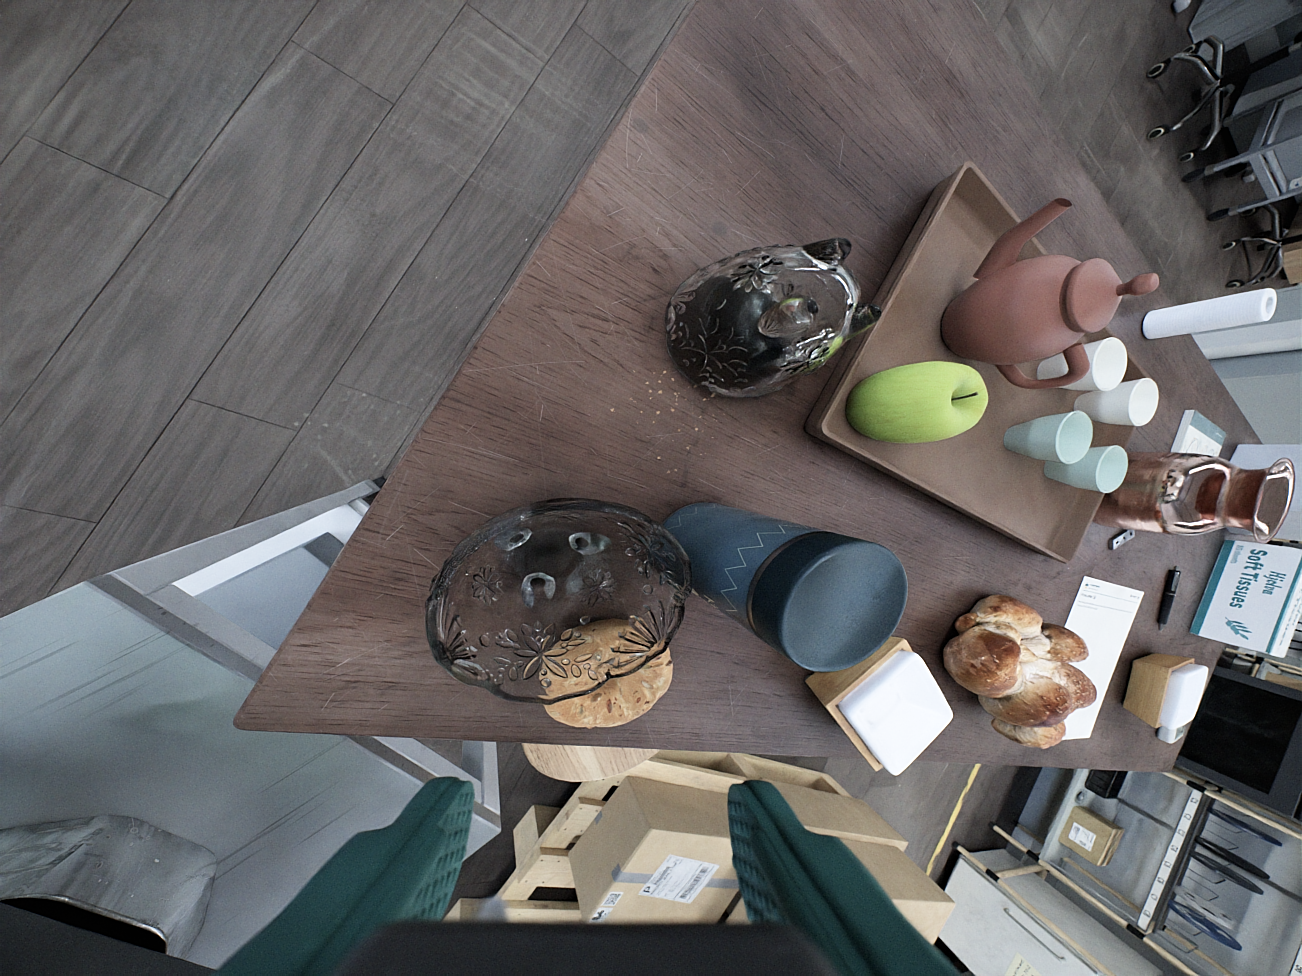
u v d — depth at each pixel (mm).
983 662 346
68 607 212
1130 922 1807
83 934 191
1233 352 1286
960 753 430
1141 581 554
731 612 177
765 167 247
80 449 663
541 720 239
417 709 211
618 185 215
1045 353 283
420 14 755
